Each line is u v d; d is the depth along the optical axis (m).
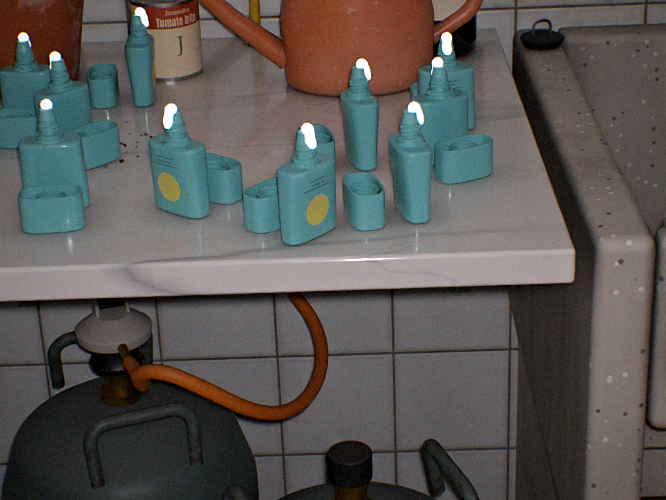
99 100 1.475
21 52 1.392
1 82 1.403
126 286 1.148
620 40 1.648
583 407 1.244
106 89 1.471
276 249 1.156
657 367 1.199
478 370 1.891
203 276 1.144
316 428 1.928
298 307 1.722
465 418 1.922
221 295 1.845
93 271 1.142
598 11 1.689
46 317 1.858
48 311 1.854
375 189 1.195
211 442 1.651
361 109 1.274
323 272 1.143
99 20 1.694
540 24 1.696
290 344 1.875
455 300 1.848
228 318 1.859
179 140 1.196
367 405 1.913
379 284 1.147
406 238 1.166
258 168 1.315
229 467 1.659
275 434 1.932
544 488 1.625
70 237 1.192
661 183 1.721
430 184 1.180
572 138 1.355
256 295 1.845
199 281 1.146
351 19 1.444
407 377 1.896
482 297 1.846
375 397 1.908
